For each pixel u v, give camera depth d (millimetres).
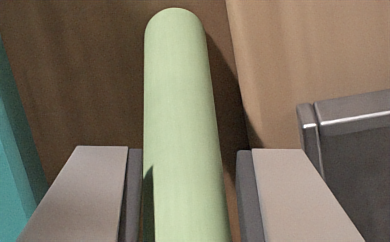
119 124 196
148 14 186
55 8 185
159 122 147
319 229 114
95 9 186
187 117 146
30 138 190
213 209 127
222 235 123
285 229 114
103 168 129
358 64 180
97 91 193
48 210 117
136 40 189
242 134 199
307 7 175
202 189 130
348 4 175
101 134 197
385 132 186
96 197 120
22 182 176
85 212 116
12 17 185
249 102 183
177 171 133
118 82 192
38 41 188
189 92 154
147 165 140
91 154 133
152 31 179
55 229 112
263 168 130
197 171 133
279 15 175
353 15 176
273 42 177
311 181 127
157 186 132
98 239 110
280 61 179
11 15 185
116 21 187
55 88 192
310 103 183
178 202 126
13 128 173
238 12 175
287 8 174
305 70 180
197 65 165
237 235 209
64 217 115
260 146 187
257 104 182
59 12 185
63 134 197
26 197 177
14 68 190
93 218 115
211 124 149
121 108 195
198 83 158
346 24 176
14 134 173
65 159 199
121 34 188
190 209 125
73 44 188
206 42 182
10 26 186
